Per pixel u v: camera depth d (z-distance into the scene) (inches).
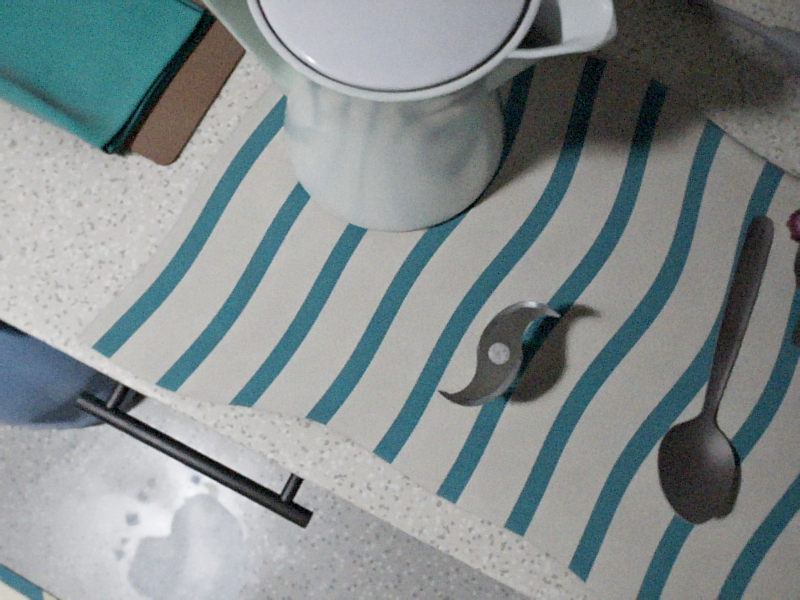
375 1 14.11
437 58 14.08
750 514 19.24
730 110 21.34
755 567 18.99
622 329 20.07
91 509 52.35
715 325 20.14
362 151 17.46
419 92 14.05
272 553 52.05
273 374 19.63
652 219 20.66
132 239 20.29
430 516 19.11
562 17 15.07
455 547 18.98
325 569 51.93
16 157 20.66
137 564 51.74
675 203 20.75
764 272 20.44
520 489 19.22
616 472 19.37
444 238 20.44
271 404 19.45
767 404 19.78
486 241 20.45
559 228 20.55
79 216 20.38
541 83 21.32
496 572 18.89
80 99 20.63
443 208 19.77
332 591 51.67
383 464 19.33
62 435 53.25
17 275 20.05
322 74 14.26
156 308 19.90
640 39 21.70
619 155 20.99
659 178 20.88
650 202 20.75
